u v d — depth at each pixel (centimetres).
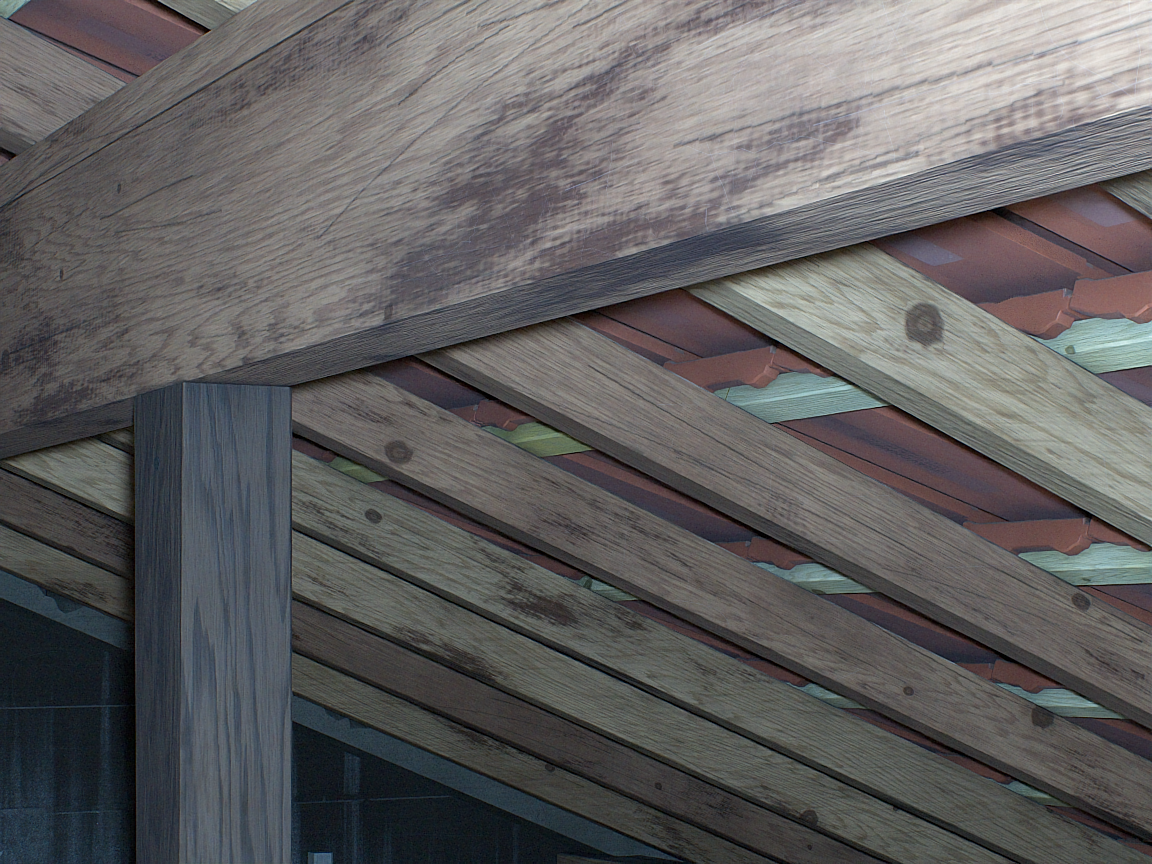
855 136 88.6
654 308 213.0
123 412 173.8
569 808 463.7
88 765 456.2
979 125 82.1
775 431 215.4
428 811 489.2
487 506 250.1
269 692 153.9
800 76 91.9
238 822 152.2
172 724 152.4
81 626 443.1
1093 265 178.7
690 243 100.7
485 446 250.6
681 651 313.5
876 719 346.2
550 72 110.0
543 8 110.8
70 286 175.0
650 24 102.1
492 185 114.8
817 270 165.4
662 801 416.2
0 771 448.1
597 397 206.9
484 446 250.5
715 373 216.4
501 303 118.5
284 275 138.1
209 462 153.1
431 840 489.0
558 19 109.5
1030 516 235.6
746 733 320.3
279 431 155.6
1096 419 176.3
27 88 184.8
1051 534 228.2
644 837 471.1
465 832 492.8
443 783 475.9
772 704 319.6
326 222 132.8
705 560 262.4
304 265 135.4
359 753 475.5
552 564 316.4
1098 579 226.2
